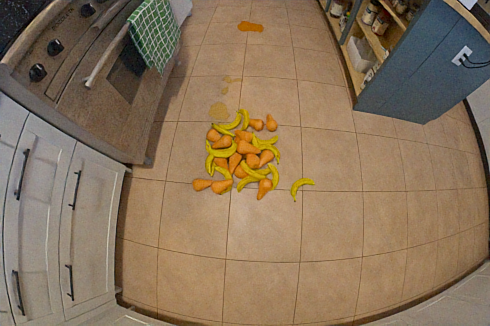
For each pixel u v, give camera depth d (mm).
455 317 278
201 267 806
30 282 216
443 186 885
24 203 273
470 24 228
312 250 823
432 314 413
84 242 530
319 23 1391
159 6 592
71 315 327
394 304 672
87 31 342
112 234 718
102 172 681
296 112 1061
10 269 156
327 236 842
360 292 729
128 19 459
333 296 736
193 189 930
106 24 411
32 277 233
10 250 179
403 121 1049
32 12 138
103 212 677
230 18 1407
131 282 762
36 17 151
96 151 629
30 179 305
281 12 1443
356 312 689
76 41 316
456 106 1132
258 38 1290
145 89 761
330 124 1035
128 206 900
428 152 971
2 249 155
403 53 552
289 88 1119
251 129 1029
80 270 469
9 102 198
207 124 1044
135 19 478
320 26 1372
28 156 294
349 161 962
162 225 871
